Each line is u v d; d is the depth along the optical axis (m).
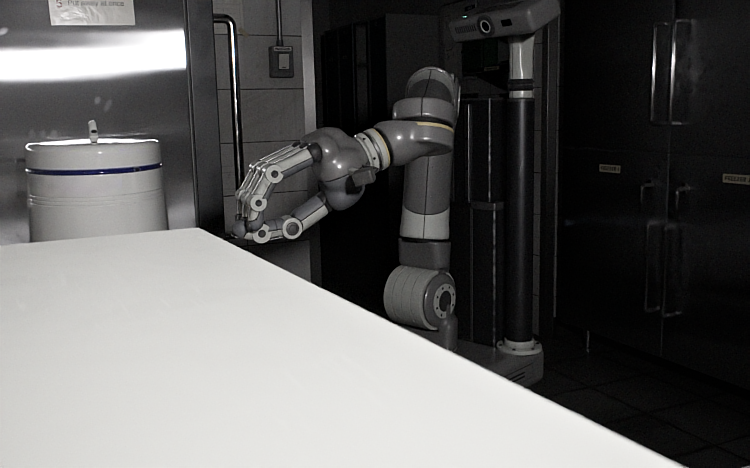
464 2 5.224
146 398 0.128
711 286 2.634
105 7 1.394
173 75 1.464
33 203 1.137
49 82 1.371
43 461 0.105
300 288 0.206
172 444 0.110
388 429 0.113
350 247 6.182
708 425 2.600
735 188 2.512
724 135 2.533
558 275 3.607
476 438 0.109
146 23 1.430
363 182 0.930
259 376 0.137
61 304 0.194
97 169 1.082
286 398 0.126
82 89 1.396
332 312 0.180
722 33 2.503
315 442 0.109
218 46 2.764
